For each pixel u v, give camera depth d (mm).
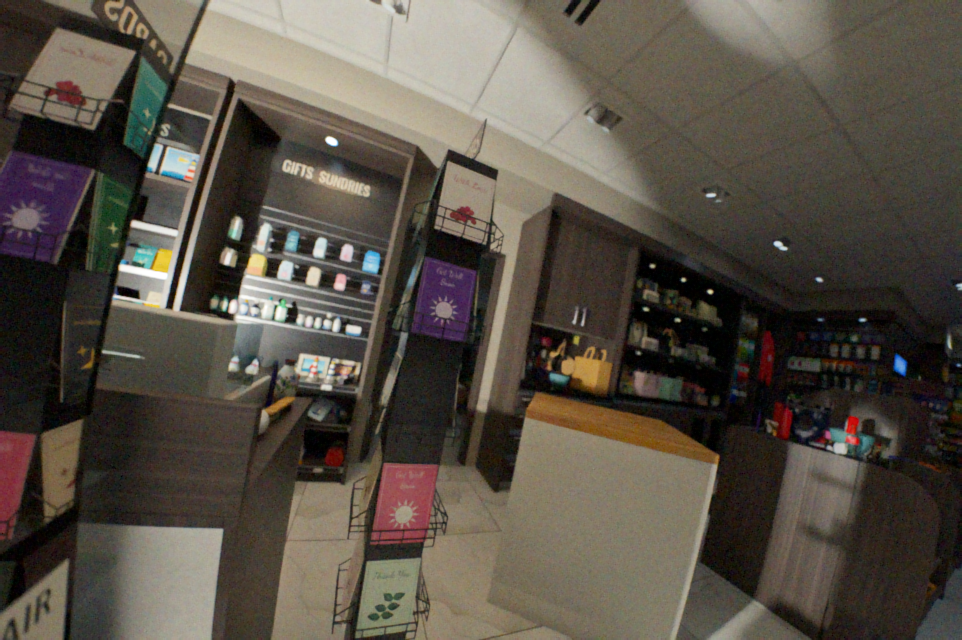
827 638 1137
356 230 2166
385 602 609
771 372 3849
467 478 2358
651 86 1464
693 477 1031
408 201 2322
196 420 348
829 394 1839
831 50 1040
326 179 2078
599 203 2411
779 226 2410
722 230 2720
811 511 1302
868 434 1619
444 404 658
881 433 1566
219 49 1416
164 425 335
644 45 1259
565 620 1108
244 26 1451
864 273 2775
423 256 641
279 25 1460
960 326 3352
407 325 657
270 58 1512
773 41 1082
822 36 1004
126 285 1667
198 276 1658
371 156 2034
